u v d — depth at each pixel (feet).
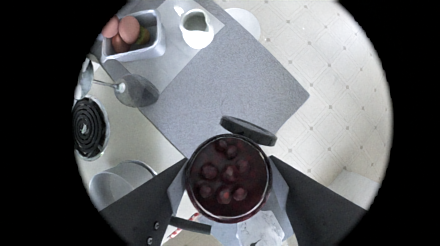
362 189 3.381
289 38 4.278
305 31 4.281
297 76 4.333
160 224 0.212
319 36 4.299
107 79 1.282
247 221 1.666
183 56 1.293
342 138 4.456
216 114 1.326
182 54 1.292
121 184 1.286
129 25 0.998
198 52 1.299
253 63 1.316
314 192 0.223
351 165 4.507
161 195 0.239
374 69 4.398
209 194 0.326
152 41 1.276
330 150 4.459
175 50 1.289
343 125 4.439
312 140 4.427
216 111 1.325
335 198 0.202
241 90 1.323
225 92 1.320
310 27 4.279
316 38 4.299
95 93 1.283
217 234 1.808
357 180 3.741
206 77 1.310
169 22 1.275
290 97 1.338
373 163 4.539
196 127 1.326
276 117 1.342
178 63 1.295
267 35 4.258
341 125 4.437
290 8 4.237
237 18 2.431
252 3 4.200
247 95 1.327
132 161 1.312
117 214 0.175
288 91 1.335
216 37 1.297
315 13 4.263
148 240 0.169
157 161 1.329
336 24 4.295
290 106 1.341
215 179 0.345
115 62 1.278
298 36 4.283
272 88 1.330
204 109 1.321
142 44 1.196
